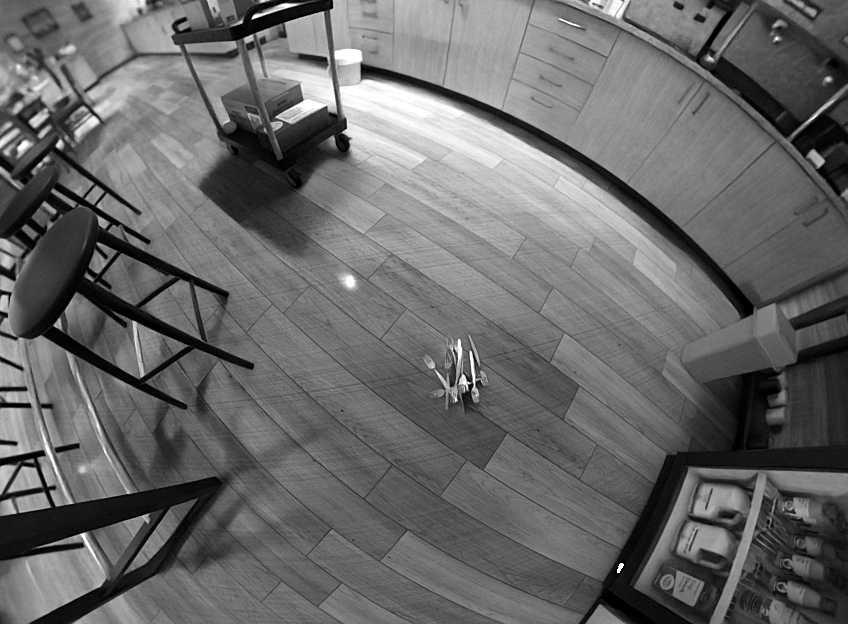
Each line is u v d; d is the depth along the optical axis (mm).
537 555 693
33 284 258
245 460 768
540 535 724
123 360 836
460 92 1532
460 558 692
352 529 715
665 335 1050
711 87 603
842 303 381
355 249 1106
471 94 1501
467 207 1233
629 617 450
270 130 894
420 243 1135
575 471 817
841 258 485
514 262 1132
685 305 1130
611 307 1084
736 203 856
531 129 1541
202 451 756
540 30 923
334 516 728
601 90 1001
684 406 916
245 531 666
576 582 637
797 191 550
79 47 2063
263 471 761
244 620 509
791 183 557
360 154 1346
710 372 869
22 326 222
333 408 868
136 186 1248
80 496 554
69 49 1793
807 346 624
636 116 980
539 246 1178
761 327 582
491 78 1329
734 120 619
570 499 776
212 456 755
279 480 756
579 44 878
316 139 1118
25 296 245
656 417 897
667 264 1227
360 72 1818
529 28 944
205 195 1205
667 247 1281
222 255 1064
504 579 658
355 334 971
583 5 683
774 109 587
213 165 1304
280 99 1018
